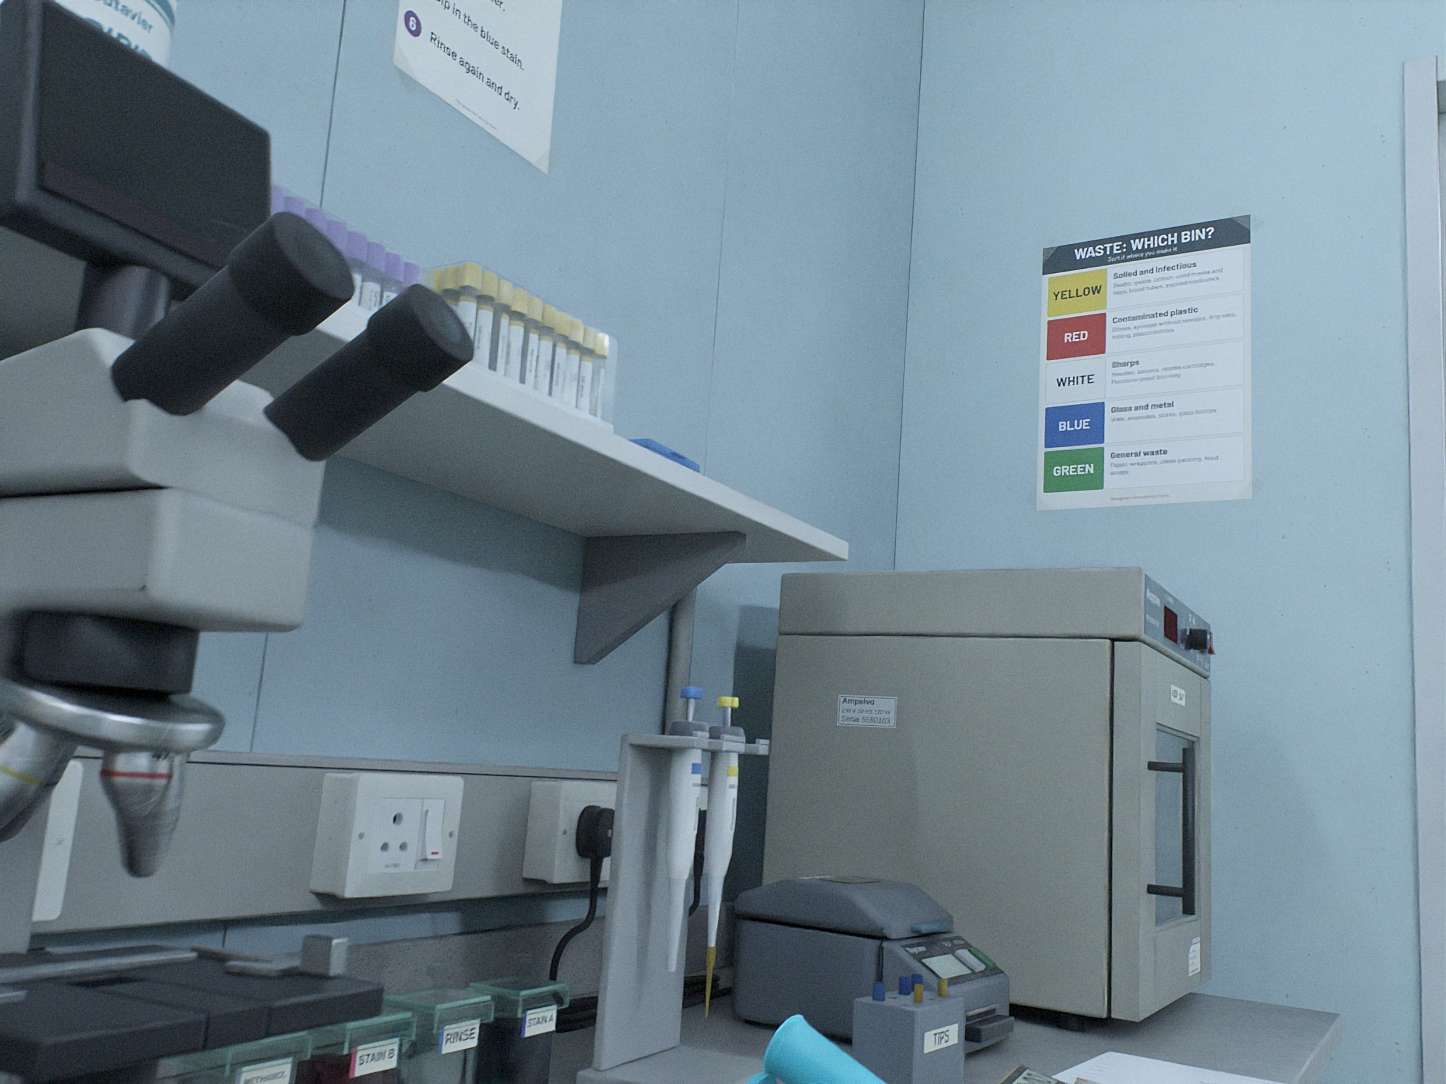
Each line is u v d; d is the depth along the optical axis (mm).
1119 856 1252
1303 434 1762
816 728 1433
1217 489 1803
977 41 2121
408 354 459
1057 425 1934
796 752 1441
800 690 1452
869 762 1395
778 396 1683
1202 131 1907
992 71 2098
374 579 1044
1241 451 1797
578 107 1307
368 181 1051
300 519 484
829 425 1822
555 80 1274
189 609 430
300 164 990
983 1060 1087
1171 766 1274
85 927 769
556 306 1265
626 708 1356
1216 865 1719
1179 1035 1281
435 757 1102
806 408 1757
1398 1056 1581
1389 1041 1588
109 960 467
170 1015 395
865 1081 769
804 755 1435
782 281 1700
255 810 876
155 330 425
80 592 436
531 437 910
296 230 413
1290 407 1776
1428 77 1758
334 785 921
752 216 1630
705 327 1520
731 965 1508
